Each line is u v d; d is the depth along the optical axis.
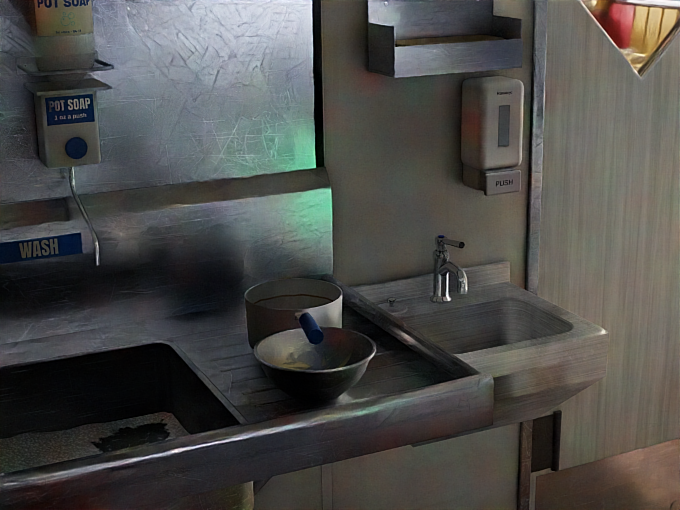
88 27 1.942
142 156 2.153
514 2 2.424
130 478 1.585
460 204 2.497
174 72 2.138
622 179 2.732
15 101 2.024
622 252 2.791
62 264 2.107
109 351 2.060
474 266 2.547
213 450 1.631
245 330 2.152
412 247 2.472
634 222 2.783
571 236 2.709
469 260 2.546
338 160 2.339
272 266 2.297
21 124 2.039
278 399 1.841
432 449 2.639
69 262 2.112
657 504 3.077
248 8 2.168
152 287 2.196
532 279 2.622
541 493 2.880
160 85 2.133
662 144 2.758
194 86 2.162
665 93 2.721
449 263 2.400
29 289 2.092
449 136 2.440
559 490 2.905
